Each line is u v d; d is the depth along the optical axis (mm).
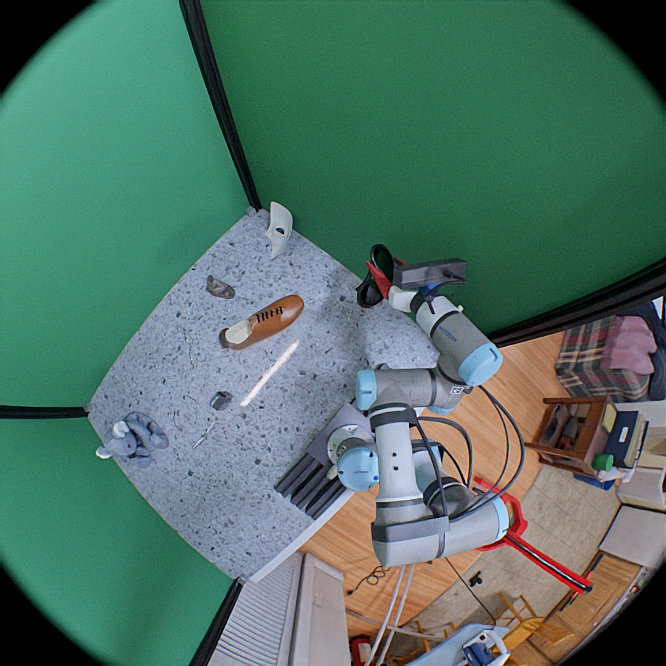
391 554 201
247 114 426
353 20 149
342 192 485
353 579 1132
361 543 1203
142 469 624
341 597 910
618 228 146
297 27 184
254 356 722
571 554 1046
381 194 415
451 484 297
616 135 80
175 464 637
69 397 554
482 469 1312
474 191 279
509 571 1087
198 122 424
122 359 706
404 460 280
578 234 200
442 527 212
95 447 581
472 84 158
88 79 143
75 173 266
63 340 454
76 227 344
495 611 965
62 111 148
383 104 252
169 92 306
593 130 99
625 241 146
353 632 988
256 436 670
